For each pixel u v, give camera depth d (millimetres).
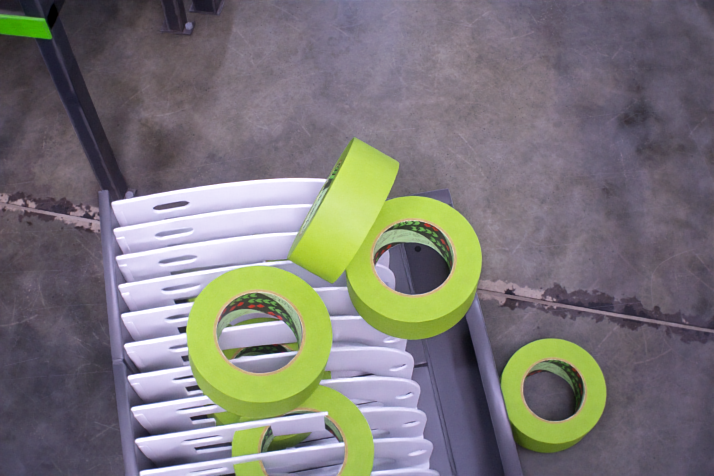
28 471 1074
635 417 1099
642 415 1100
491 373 1048
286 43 1353
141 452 843
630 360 1132
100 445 1090
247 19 1375
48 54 937
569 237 1209
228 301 829
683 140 1276
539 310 1164
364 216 813
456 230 889
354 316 903
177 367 933
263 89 1317
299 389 799
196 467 811
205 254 927
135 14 1384
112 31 1370
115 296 879
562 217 1223
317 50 1347
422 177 1251
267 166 1260
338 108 1301
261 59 1341
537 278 1184
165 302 936
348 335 940
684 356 1132
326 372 929
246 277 842
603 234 1211
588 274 1185
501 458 1003
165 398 913
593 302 1168
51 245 1211
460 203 1233
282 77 1326
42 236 1217
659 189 1241
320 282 964
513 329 1154
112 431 1098
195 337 810
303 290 843
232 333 876
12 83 1332
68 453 1085
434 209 900
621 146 1272
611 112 1297
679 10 1386
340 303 942
